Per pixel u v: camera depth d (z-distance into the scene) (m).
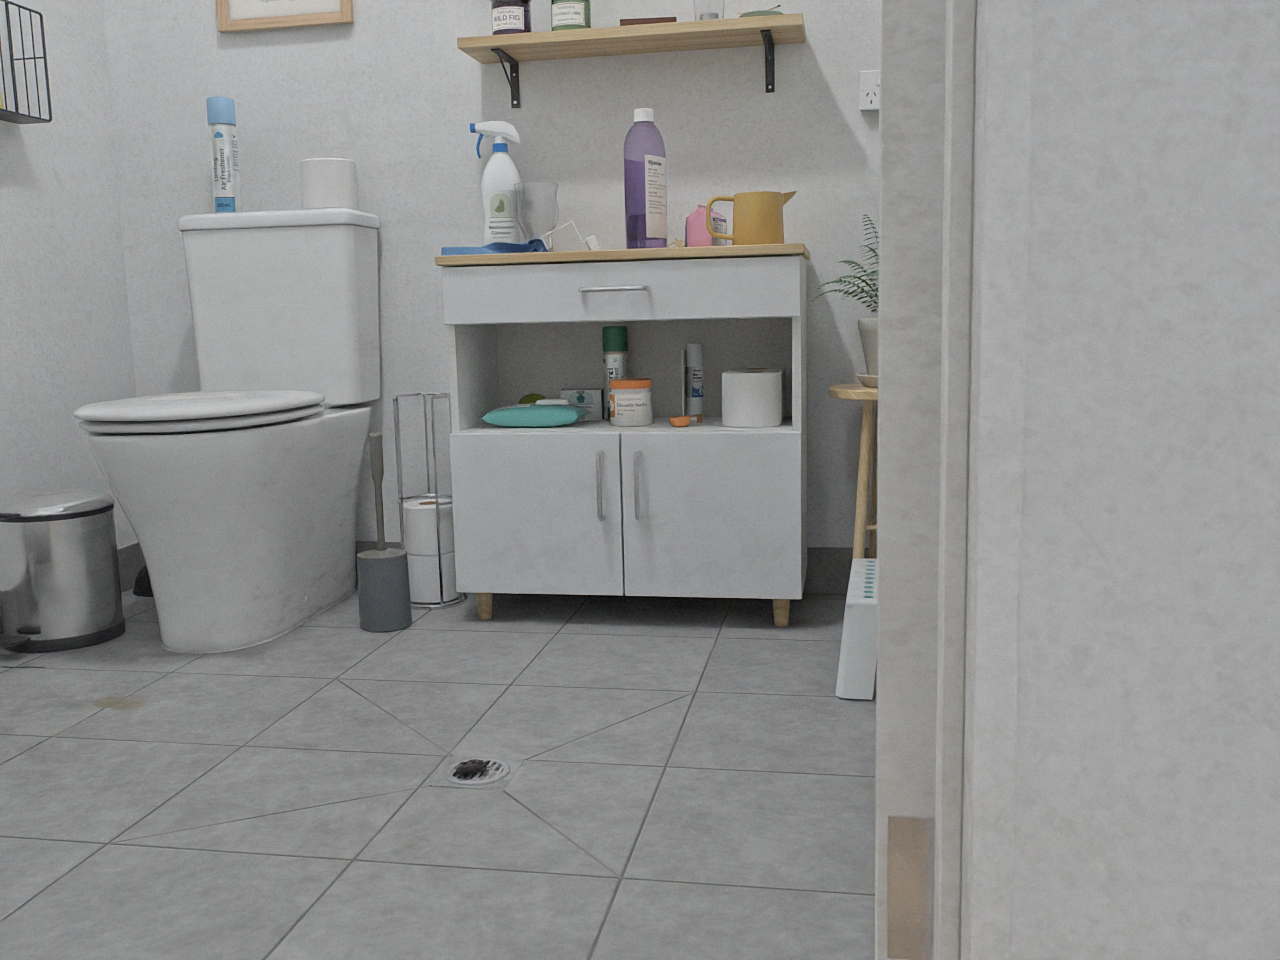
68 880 1.228
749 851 1.256
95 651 2.090
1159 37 0.475
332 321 2.314
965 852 0.563
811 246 2.289
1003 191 0.493
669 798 1.398
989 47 0.486
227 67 2.455
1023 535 0.514
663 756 1.530
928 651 0.648
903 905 0.671
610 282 2.069
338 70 2.412
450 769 1.494
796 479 2.059
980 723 0.528
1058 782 0.527
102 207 2.488
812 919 1.113
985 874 0.538
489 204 2.292
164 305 2.562
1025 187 0.491
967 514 0.557
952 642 0.566
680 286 2.047
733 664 1.920
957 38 0.526
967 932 0.553
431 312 2.452
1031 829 0.532
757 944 1.071
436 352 2.463
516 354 2.407
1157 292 0.489
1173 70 0.475
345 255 2.290
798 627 2.134
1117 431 0.500
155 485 1.933
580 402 2.336
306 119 2.440
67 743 1.632
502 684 1.846
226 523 2.005
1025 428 0.507
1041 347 0.501
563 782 1.453
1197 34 0.472
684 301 2.050
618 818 1.346
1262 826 0.513
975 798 0.534
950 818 0.579
